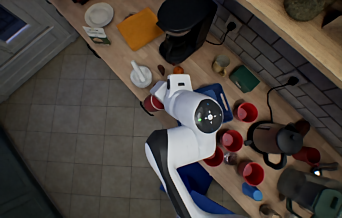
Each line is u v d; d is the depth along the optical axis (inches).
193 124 12.13
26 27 58.36
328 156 31.52
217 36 37.05
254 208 29.96
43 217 52.77
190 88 17.54
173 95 16.30
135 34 37.39
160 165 12.51
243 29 29.29
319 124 30.93
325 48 14.20
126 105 70.53
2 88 67.58
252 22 26.57
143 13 38.58
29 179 61.91
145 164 65.42
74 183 64.32
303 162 31.43
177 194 11.31
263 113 33.66
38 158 66.59
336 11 14.99
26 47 62.29
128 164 65.55
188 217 10.43
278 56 27.40
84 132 68.51
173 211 61.54
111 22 38.89
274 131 25.85
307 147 29.04
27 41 62.25
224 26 32.71
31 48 64.40
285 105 33.89
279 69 29.44
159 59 36.60
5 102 72.02
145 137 67.63
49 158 66.52
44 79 73.88
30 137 68.47
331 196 21.36
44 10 56.61
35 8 54.18
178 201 11.03
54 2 40.65
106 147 67.08
